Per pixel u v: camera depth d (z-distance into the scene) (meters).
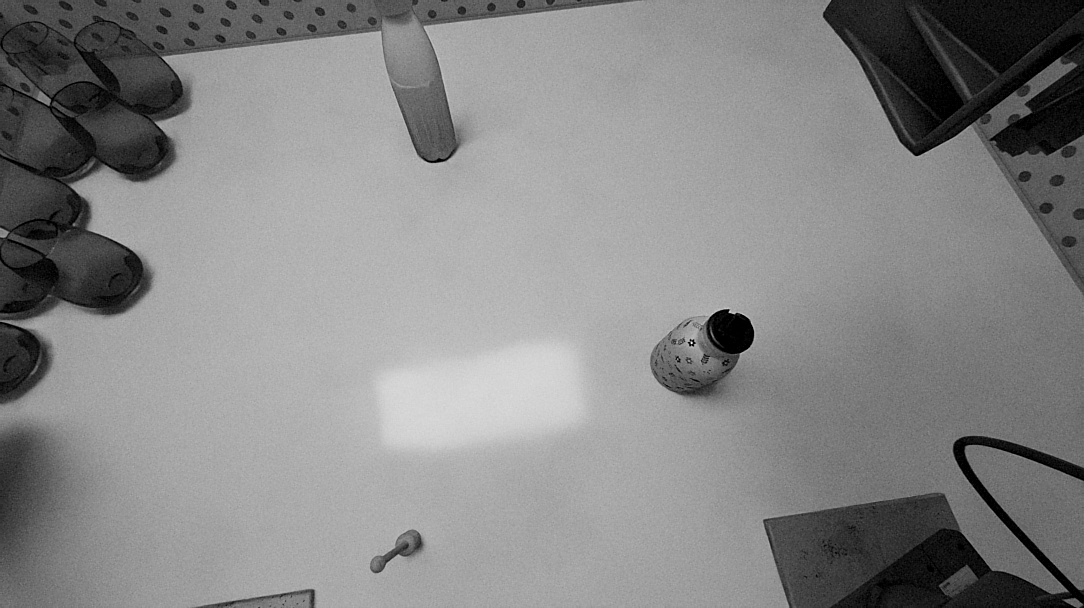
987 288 0.528
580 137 0.624
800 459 0.463
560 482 0.460
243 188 0.605
